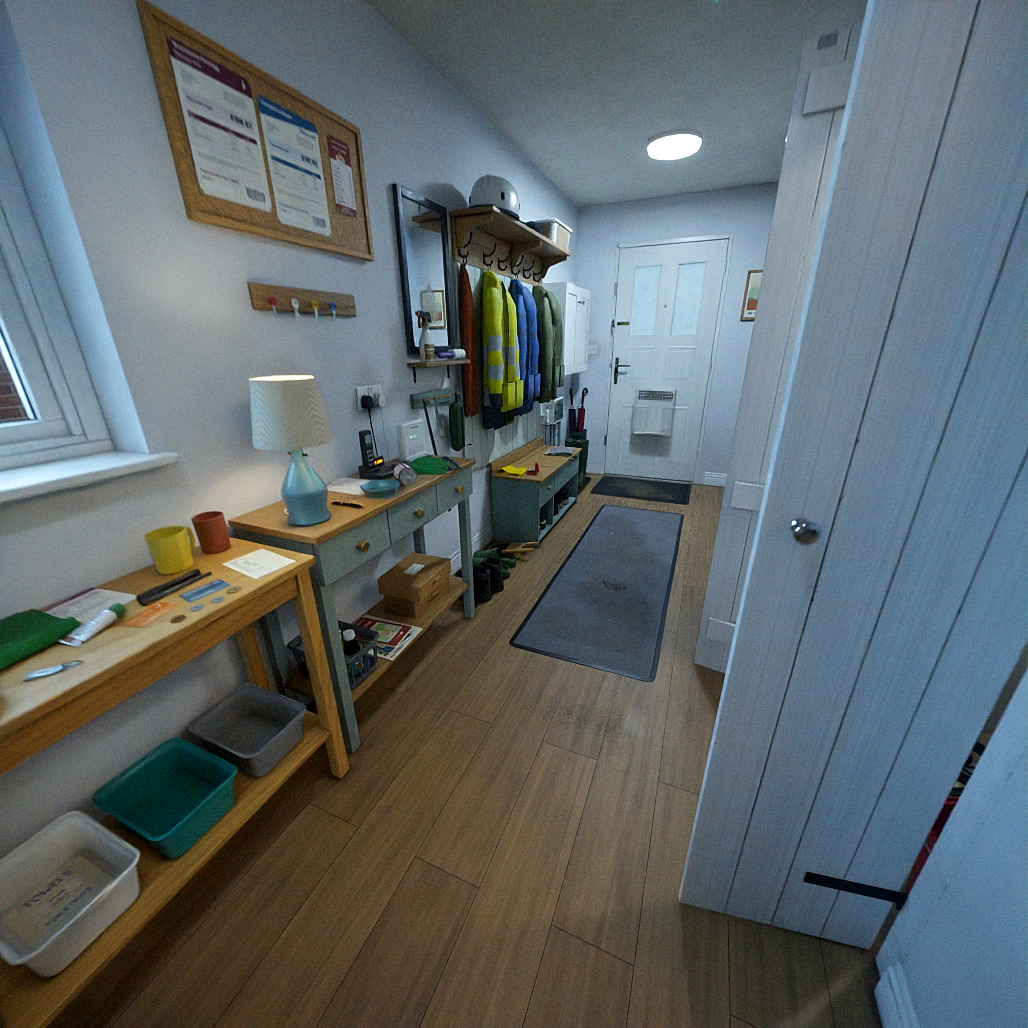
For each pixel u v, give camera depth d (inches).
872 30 18.85
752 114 89.49
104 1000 36.19
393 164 67.55
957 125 19.29
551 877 44.18
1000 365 21.92
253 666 53.76
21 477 35.71
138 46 37.87
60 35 33.56
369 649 58.99
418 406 80.73
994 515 24.32
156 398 42.72
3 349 38.60
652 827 48.62
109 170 37.24
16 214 36.43
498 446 115.12
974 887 28.21
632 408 165.46
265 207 49.35
